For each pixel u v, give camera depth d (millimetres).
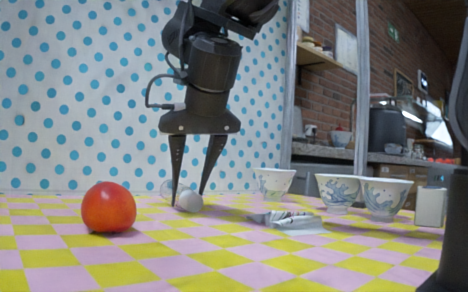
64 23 483
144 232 329
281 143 849
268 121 816
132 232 323
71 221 334
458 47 4484
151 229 346
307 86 2110
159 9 603
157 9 600
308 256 284
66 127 500
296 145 931
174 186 462
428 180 1929
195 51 357
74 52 500
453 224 183
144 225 361
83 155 522
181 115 394
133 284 191
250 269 243
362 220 482
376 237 365
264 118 807
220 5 327
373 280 221
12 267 178
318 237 361
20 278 165
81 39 506
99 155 542
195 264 245
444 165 2173
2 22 410
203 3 346
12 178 441
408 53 3483
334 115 2342
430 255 281
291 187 984
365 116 645
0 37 411
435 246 315
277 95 836
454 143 5274
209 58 351
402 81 3280
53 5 465
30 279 168
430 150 4153
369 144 1889
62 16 479
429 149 4114
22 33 436
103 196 290
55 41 476
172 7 622
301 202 675
